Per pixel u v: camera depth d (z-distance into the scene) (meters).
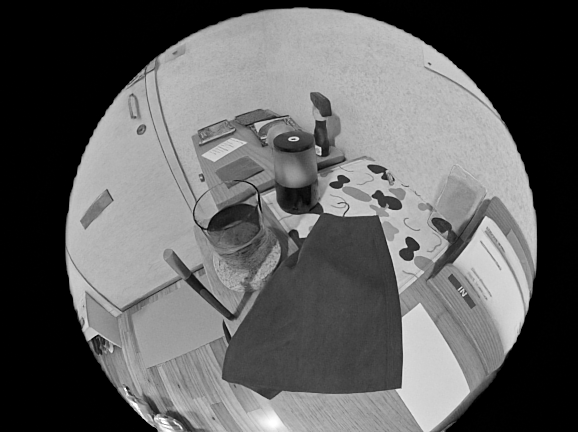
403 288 0.274
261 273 0.273
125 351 0.885
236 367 0.214
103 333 0.721
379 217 0.352
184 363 0.924
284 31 0.380
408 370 0.204
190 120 0.647
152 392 0.747
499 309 0.160
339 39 0.284
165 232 0.952
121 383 0.669
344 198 0.382
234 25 0.340
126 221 0.749
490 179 0.209
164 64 0.344
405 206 0.368
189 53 0.380
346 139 0.510
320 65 0.406
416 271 0.288
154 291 1.164
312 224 0.348
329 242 0.314
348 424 0.171
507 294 0.146
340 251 0.308
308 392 0.202
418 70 0.207
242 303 0.274
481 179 0.229
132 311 1.087
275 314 0.256
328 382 0.206
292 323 0.249
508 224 0.181
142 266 0.984
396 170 0.415
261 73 0.641
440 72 0.162
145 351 0.922
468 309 0.206
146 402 0.665
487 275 0.181
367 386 0.200
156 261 1.032
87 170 0.394
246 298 0.278
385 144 0.403
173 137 0.655
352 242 0.318
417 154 0.341
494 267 0.168
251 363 0.219
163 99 0.496
